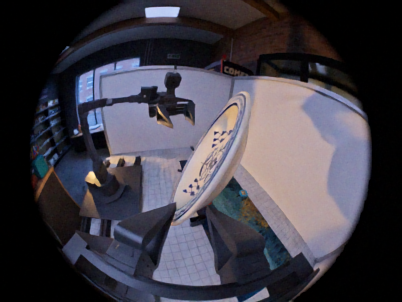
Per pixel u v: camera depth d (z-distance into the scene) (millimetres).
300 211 336
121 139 724
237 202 527
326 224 154
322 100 196
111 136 672
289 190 429
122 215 328
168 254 272
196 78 682
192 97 761
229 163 66
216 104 855
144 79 560
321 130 241
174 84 274
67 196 396
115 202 367
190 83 692
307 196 314
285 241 289
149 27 900
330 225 127
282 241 295
